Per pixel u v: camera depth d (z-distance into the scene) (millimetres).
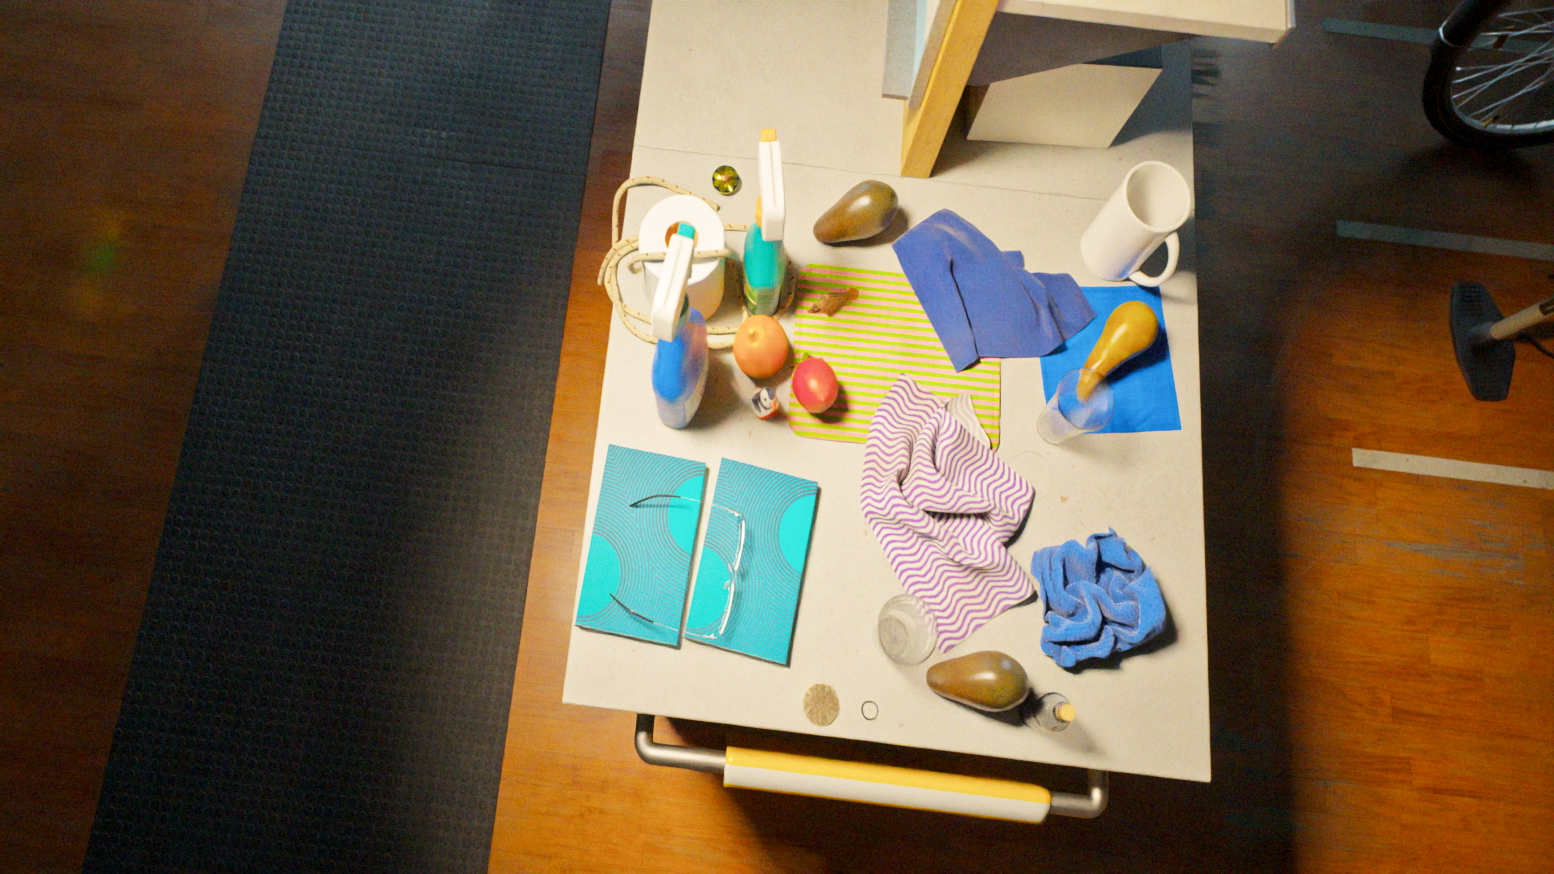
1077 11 826
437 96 2108
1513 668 1859
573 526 1889
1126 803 1785
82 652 1812
